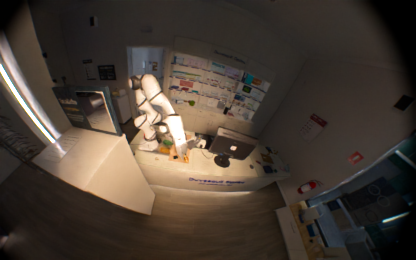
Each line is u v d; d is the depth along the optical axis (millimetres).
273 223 1229
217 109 2377
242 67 1570
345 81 622
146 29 1160
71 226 543
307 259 467
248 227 1177
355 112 548
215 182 1220
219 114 2175
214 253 855
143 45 1399
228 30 1235
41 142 235
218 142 814
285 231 999
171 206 1276
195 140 548
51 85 193
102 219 811
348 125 665
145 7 874
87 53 1225
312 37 689
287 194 1619
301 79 1524
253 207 1469
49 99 203
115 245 652
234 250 896
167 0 834
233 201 1526
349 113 640
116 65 1606
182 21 1141
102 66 1538
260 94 2062
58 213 541
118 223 864
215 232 1088
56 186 745
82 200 847
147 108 677
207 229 1110
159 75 4782
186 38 1247
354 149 563
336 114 855
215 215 1293
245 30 1191
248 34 1237
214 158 1028
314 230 687
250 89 2063
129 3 756
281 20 762
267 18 874
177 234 989
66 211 624
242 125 2381
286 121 2039
